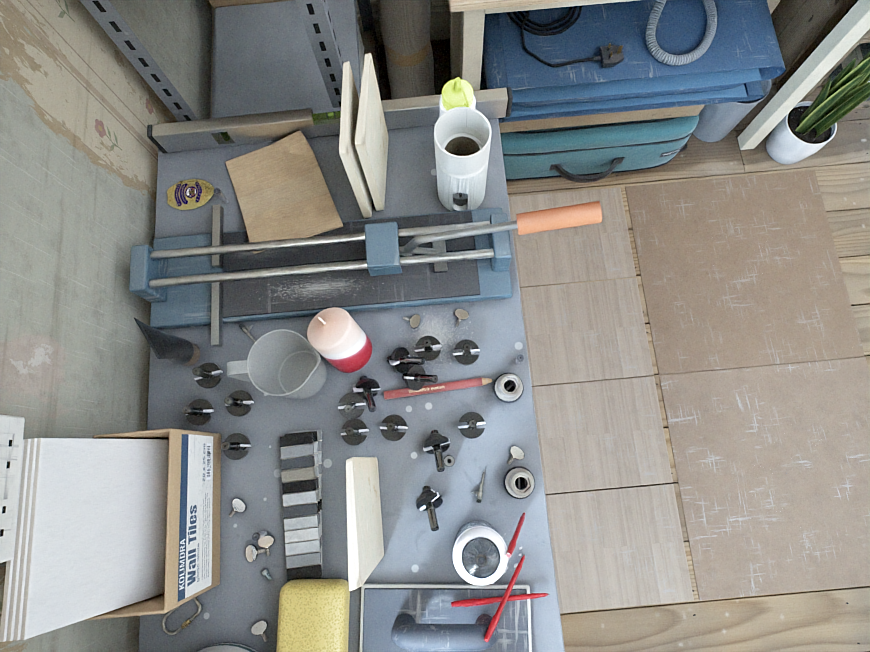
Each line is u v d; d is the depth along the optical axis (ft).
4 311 2.102
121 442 2.328
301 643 2.419
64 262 2.465
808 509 5.042
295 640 2.422
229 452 2.691
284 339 2.915
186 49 3.961
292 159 3.148
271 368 2.880
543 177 5.806
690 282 5.572
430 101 3.035
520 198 5.827
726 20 4.375
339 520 2.695
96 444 2.214
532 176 5.774
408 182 3.114
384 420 2.712
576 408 5.301
